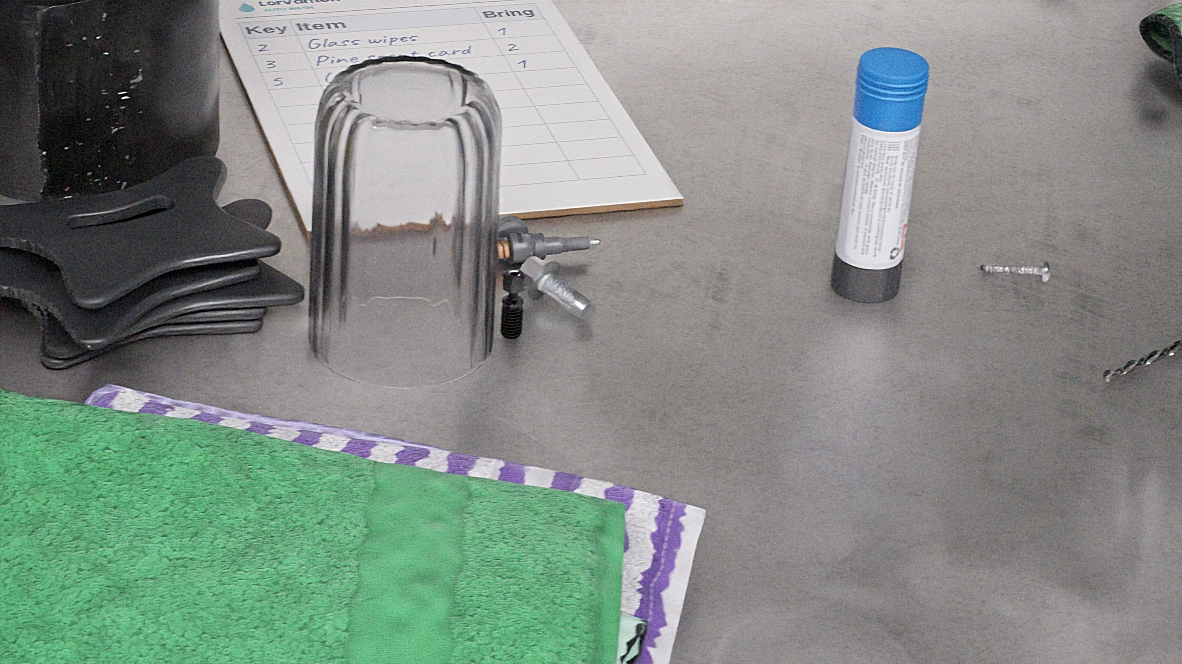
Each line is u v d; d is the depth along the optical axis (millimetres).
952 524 959
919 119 1048
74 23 1059
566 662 799
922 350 1054
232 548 821
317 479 852
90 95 1076
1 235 1018
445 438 983
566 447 983
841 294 1083
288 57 1217
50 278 1015
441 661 791
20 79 1078
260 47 1223
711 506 959
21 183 1100
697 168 1164
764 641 897
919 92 1040
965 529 957
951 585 930
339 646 794
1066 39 1294
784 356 1044
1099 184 1176
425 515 842
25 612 806
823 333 1060
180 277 1022
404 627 799
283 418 987
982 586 930
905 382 1034
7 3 1063
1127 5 1330
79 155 1084
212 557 818
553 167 1148
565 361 1031
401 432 985
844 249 1075
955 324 1072
